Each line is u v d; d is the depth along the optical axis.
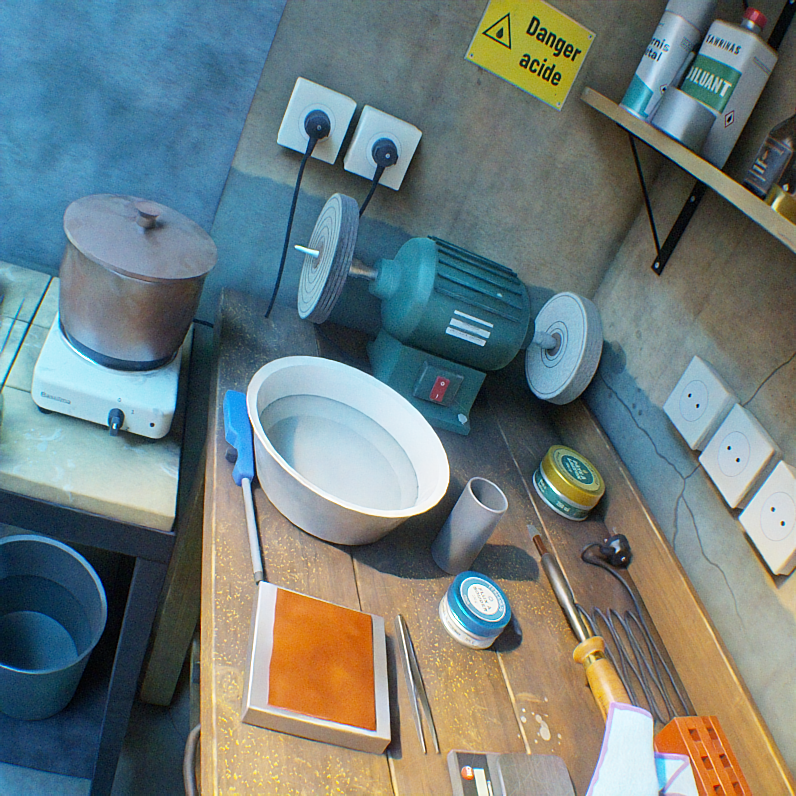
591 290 1.106
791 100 0.757
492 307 0.873
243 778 0.444
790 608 0.643
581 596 0.786
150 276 0.665
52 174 0.845
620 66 0.899
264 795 0.441
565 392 0.953
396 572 0.684
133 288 0.674
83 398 0.696
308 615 0.558
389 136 0.877
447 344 0.887
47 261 0.912
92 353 0.724
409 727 0.542
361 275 0.870
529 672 0.651
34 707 0.957
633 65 0.900
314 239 0.892
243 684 0.506
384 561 0.689
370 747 0.501
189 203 0.910
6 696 0.926
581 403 1.051
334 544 0.676
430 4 0.817
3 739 0.941
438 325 0.862
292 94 0.847
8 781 1.059
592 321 0.934
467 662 0.628
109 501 0.666
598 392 1.053
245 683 0.499
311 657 0.526
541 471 0.927
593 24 0.859
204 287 0.987
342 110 0.847
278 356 0.898
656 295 0.966
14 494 0.632
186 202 0.909
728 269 0.835
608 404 1.024
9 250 0.889
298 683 0.501
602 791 0.511
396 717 0.545
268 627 0.533
